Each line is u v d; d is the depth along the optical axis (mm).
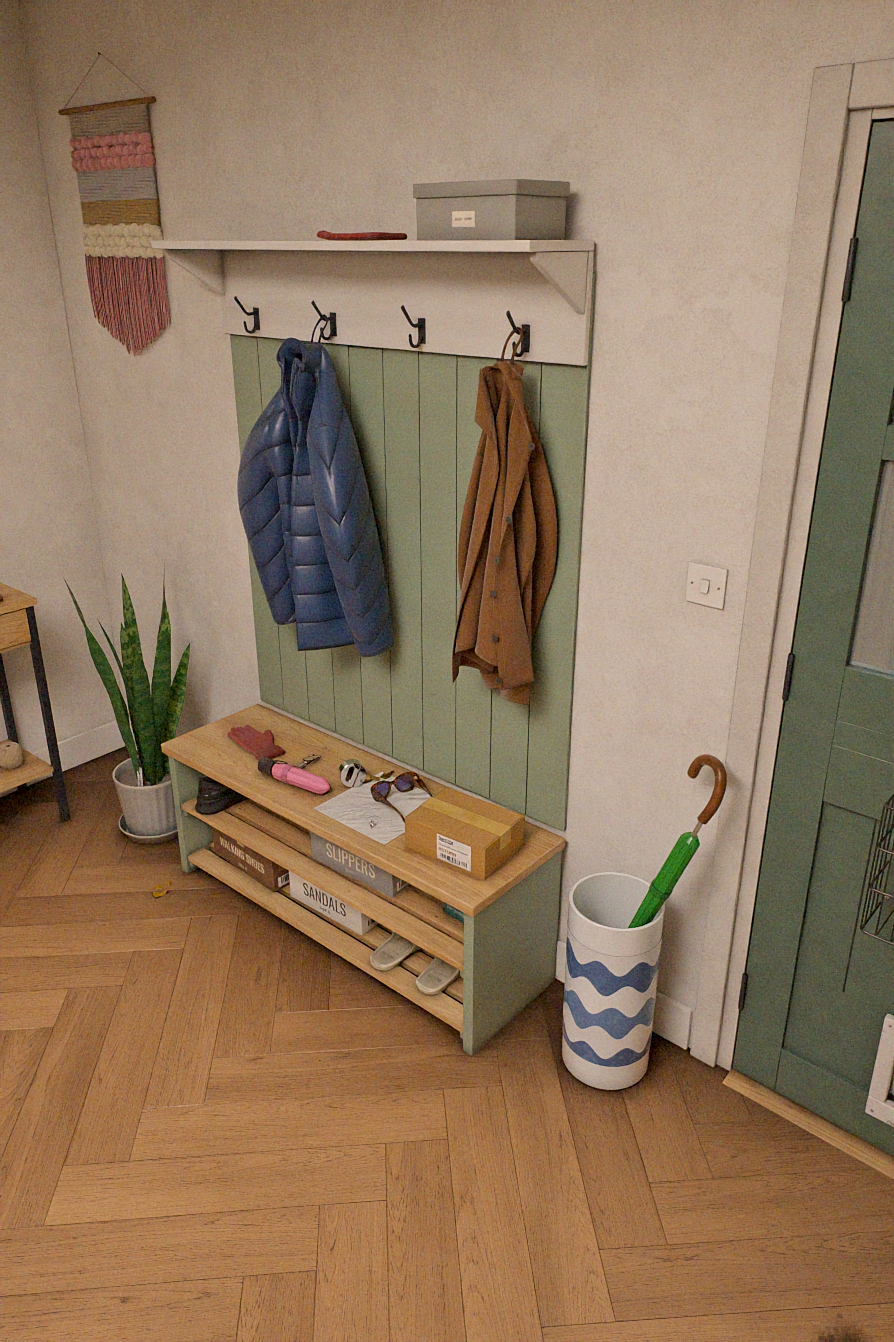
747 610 1977
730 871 2193
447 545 2470
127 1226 2022
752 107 1717
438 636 2588
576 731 2394
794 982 2206
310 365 2407
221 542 3130
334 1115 2271
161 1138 2217
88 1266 1946
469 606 2246
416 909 2558
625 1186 2102
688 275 1877
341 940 2735
